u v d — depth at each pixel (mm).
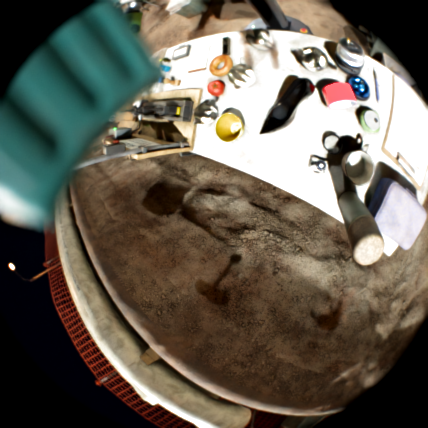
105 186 1358
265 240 889
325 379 210
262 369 374
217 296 674
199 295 674
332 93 192
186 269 793
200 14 602
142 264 777
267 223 953
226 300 659
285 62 261
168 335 496
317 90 257
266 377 332
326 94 211
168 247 905
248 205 1046
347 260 696
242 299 666
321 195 385
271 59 279
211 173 1330
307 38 156
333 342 411
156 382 382
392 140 153
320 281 692
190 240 954
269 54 271
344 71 158
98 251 764
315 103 283
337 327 474
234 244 897
